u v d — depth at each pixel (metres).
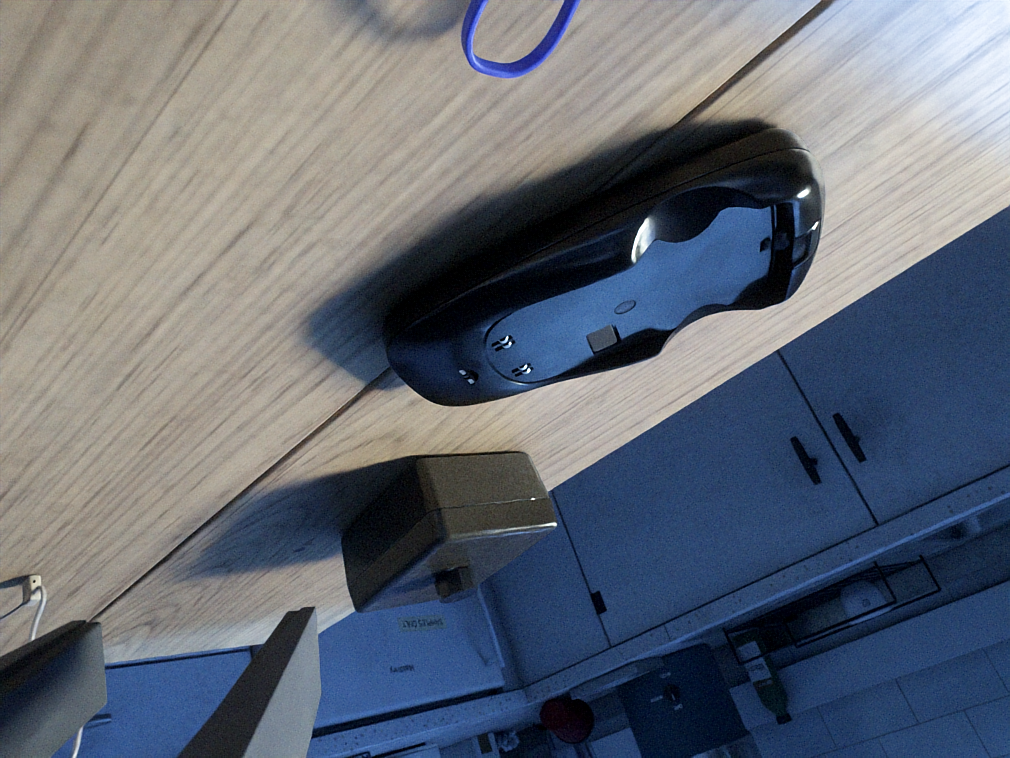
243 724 0.065
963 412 1.268
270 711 0.070
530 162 0.176
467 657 1.648
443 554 0.292
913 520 1.270
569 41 0.150
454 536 0.281
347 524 0.336
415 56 0.142
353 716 1.387
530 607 1.766
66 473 0.227
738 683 2.022
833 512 1.374
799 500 1.416
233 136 0.144
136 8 0.118
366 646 1.484
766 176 0.182
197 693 1.238
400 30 0.136
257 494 0.281
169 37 0.124
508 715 1.767
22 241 0.149
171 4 0.120
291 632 0.090
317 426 0.252
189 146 0.143
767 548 1.440
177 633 0.391
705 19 0.156
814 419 1.421
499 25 0.142
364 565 0.320
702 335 0.286
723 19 0.158
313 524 0.323
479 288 0.192
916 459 1.302
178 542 0.295
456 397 0.233
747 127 0.190
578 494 1.729
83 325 0.175
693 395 0.336
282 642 0.086
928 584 1.773
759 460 1.475
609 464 1.689
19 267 0.155
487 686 1.645
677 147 0.188
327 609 0.442
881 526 1.299
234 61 0.131
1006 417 1.228
